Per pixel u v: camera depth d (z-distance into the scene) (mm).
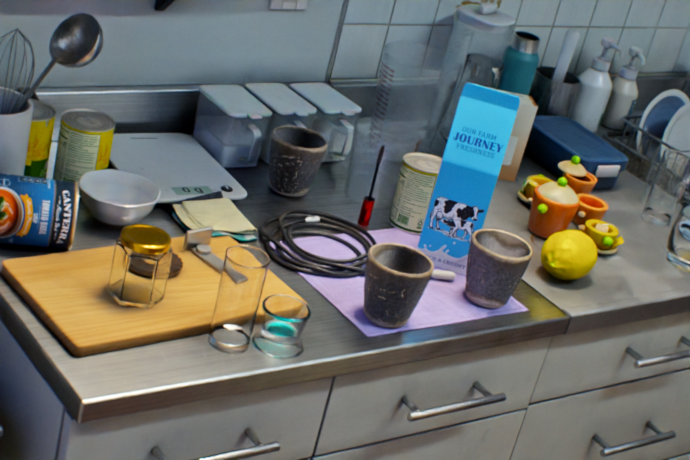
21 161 1731
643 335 2018
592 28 2572
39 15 1885
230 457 1539
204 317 1585
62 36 1759
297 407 1632
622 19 2610
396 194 1968
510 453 1958
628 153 2618
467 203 1835
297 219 1926
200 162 1985
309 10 2157
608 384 2029
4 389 1569
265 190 1992
